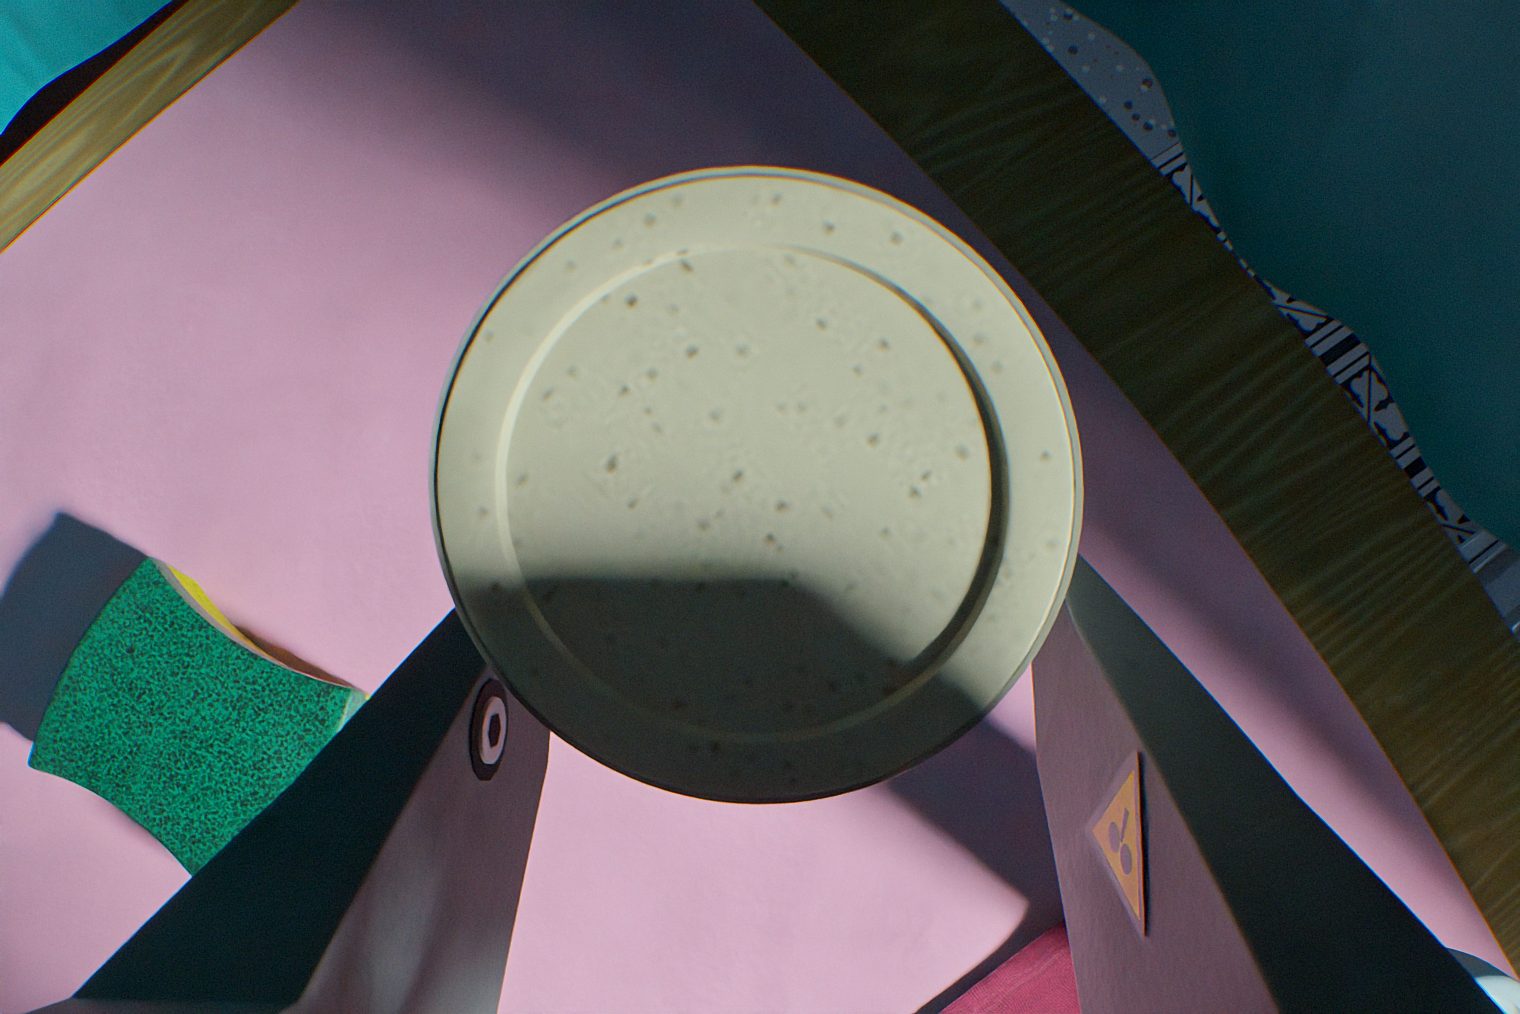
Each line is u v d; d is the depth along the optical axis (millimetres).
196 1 316
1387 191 230
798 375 60
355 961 76
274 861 77
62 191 325
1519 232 215
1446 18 190
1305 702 294
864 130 296
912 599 66
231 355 321
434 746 84
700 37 298
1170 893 78
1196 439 293
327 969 72
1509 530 276
